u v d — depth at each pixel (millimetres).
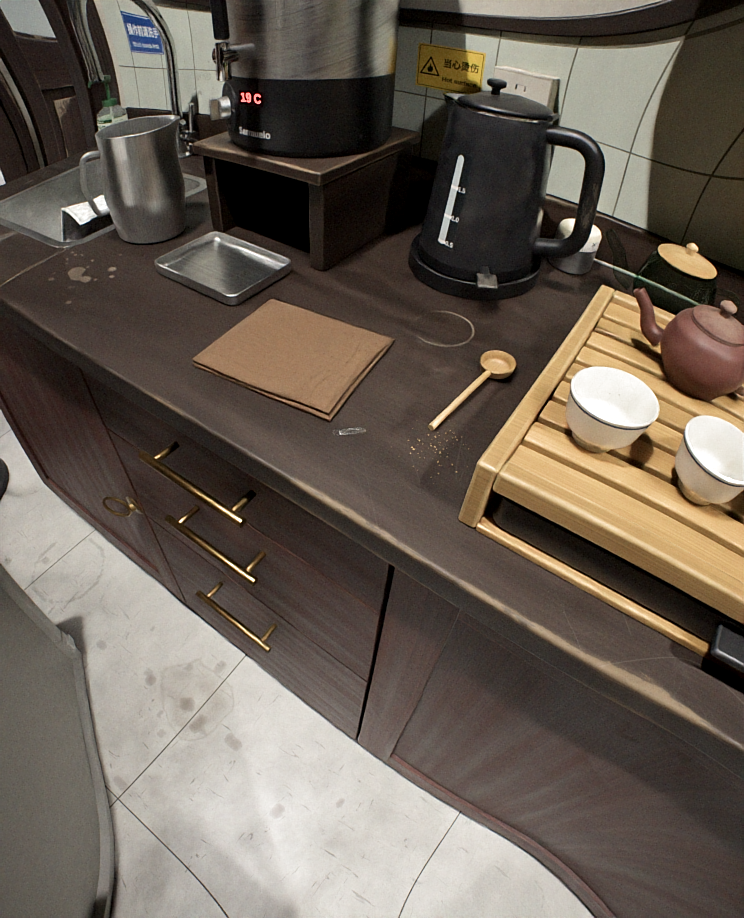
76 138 2025
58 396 838
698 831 453
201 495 561
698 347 386
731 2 506
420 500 422
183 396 503
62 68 1831
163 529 909
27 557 1373
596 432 347
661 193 611
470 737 649
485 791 766
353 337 565
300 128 580
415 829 965
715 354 378
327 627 695
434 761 812
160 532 935
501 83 518
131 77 1036
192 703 1136
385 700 735
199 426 480
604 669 329
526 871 902
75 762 927
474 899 873
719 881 485
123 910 860
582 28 553
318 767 1054
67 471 1155
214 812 977
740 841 420
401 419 488
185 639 1237
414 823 974
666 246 566
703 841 458
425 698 656
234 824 962
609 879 691
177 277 642
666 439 385
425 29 653
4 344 874
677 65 533
